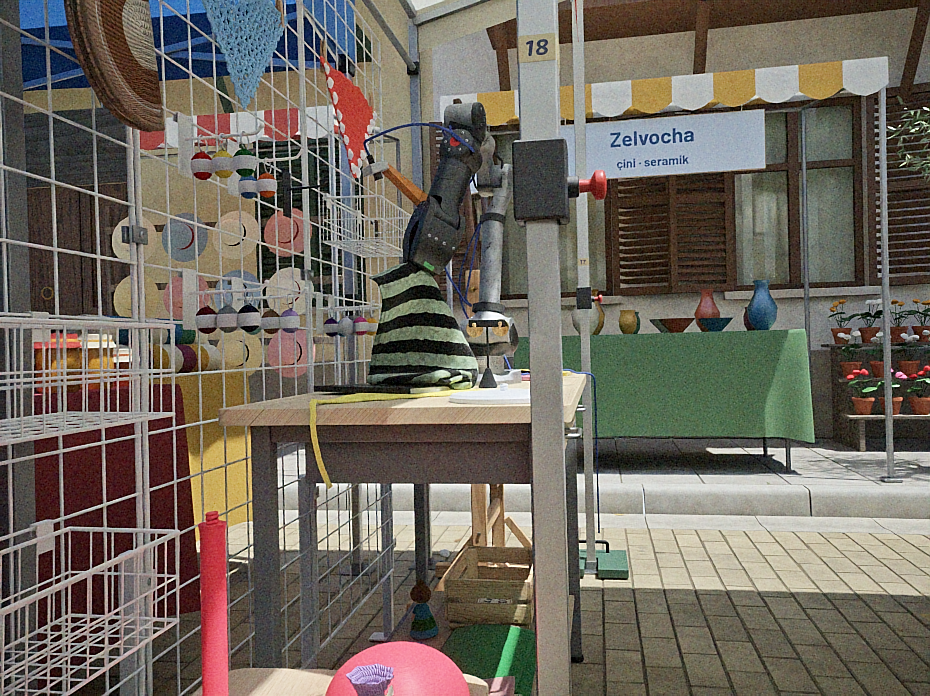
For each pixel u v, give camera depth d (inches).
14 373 31.65
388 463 45.01
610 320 226.51
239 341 204.71
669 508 147.58
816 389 215.73
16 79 35.75
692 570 111.36
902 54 213.03
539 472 30.97
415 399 47.31
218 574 27.16
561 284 236.87
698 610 94.91
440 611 76.19
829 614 92.84
